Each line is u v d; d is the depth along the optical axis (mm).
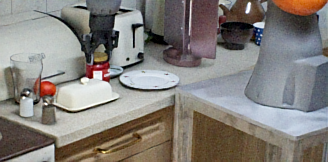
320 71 2370
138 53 2842
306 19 2441
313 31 2431
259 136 2337
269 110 2404
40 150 2237
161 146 2682
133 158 2592
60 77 2651
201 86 2583
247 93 2496
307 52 2398
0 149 2191
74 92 2435
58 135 2274
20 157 2189
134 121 2547
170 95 2593
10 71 2517
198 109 2514
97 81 2522
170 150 2724
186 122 2591
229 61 2931
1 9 2813
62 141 2285
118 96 2528
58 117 2397
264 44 2443
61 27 2725
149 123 2615
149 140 2628
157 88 2609
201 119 2812
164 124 2664
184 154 2629
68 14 2839
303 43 2396
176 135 2619
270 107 2427
